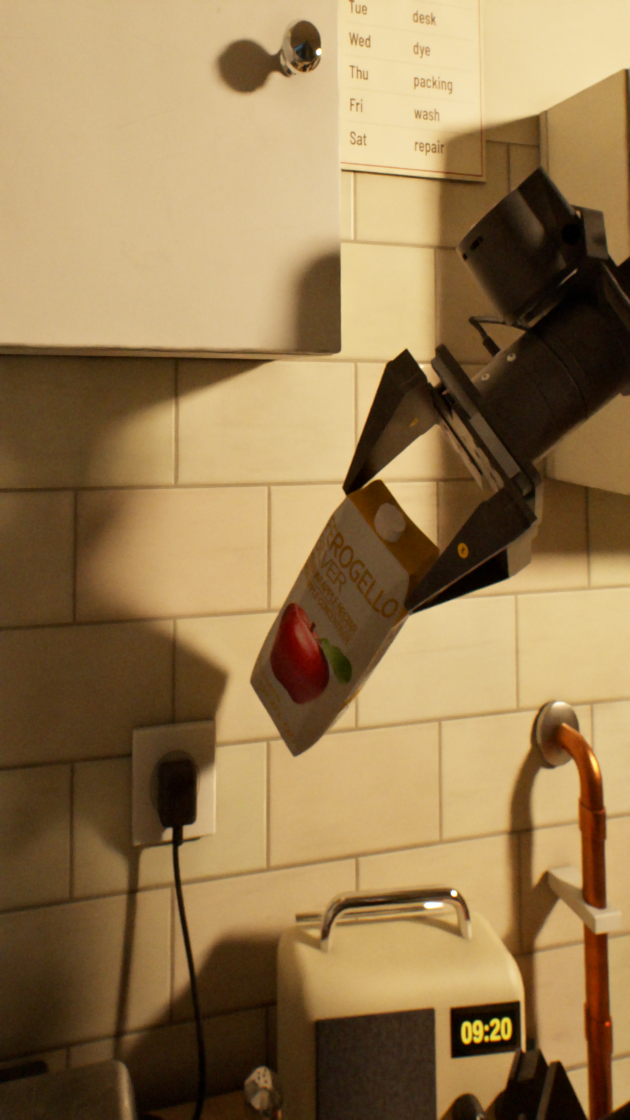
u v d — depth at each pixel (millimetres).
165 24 484
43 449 600
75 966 586
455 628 681
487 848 678
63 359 607
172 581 620
